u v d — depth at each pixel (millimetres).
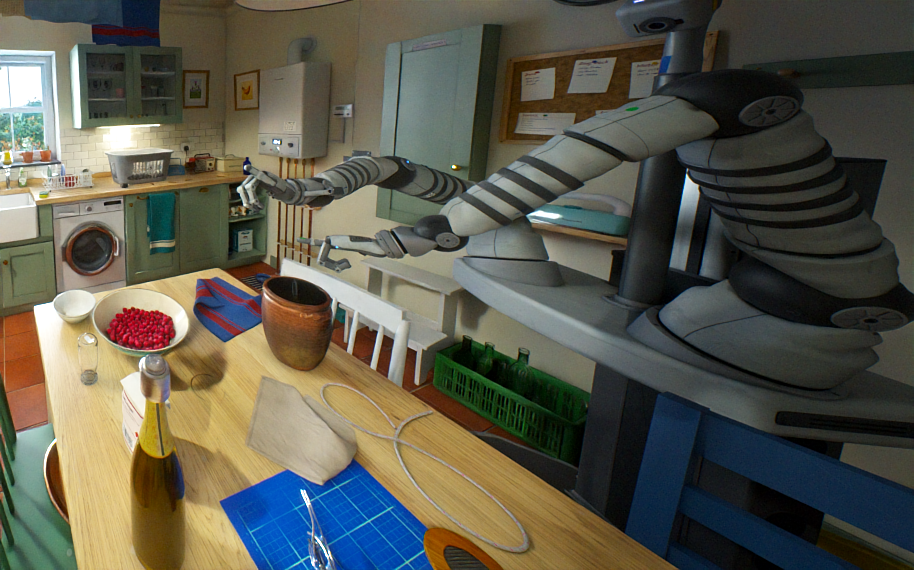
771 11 963
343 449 595
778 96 409
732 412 533
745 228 490
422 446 615
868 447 890
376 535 488
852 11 872
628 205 1112
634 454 796
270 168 2823
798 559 431
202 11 3114
